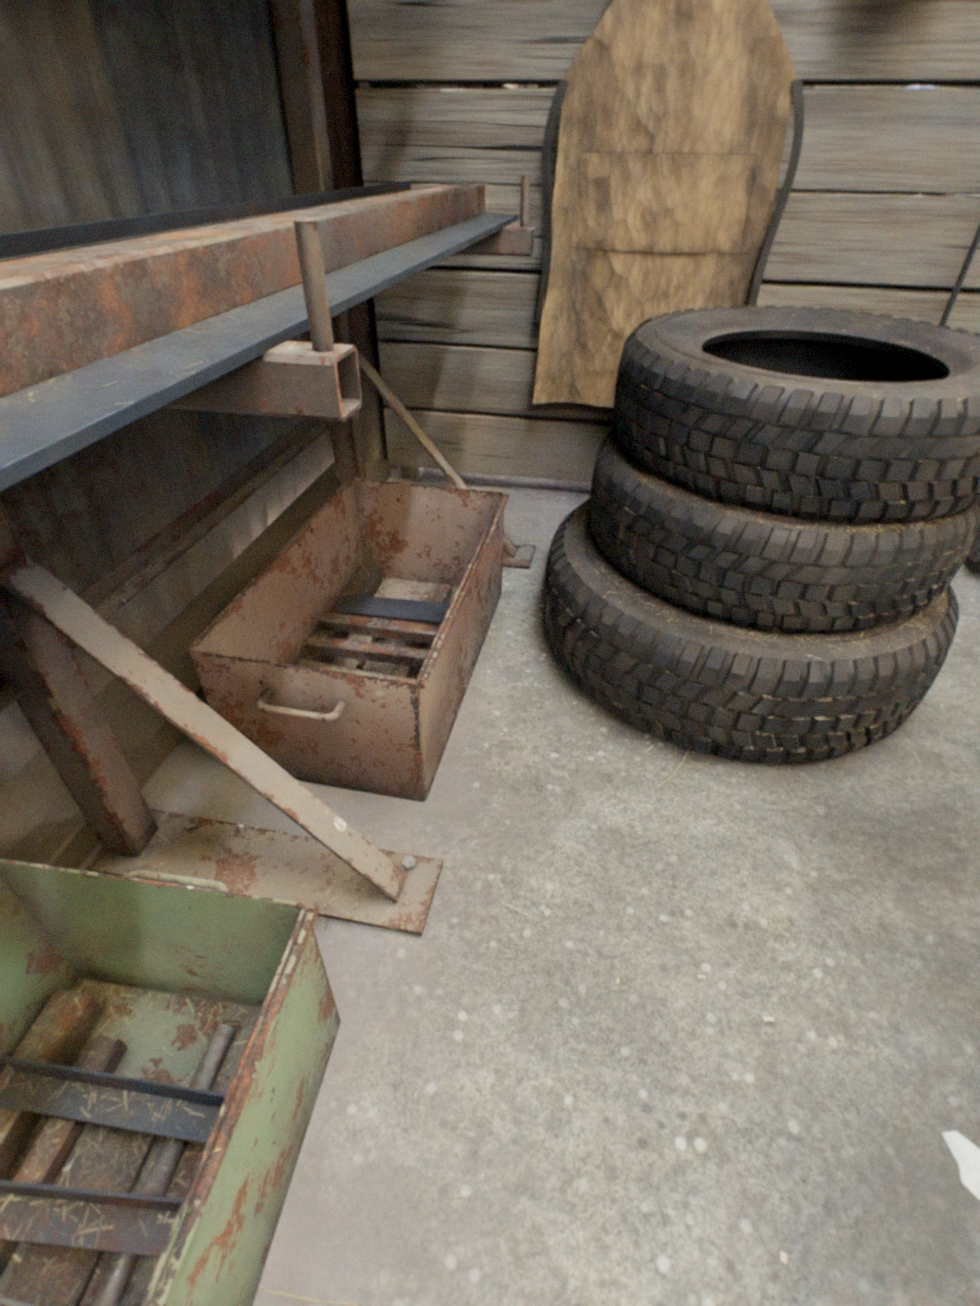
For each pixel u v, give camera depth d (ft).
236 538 4.495
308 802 2.422
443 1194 1.875
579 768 3.167
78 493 3.057
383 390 4.204
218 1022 2.222
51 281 1.136
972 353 2.980
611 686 3.262
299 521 4.827
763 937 2.499
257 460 3.556
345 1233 1.805
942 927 2.539
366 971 2.378
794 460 2.574
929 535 2.711
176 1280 1.217
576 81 3.893
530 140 4.201
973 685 3.697
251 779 2.273
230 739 2.273
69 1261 1.725
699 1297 1.713
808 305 4.454
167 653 3.565
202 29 3.499
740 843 2.836
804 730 2.963
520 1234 1.808
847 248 4.227
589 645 3.282
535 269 4.640
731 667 2.865
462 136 4.255
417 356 5.150
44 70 2.663
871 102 3.797
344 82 4.252
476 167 4.341
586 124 4.023
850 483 2.549
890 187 4.007
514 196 4.398
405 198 2.801
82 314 1.210
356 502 4.200
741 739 3.041
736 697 2.908
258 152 4.182
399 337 5.089
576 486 5.791
